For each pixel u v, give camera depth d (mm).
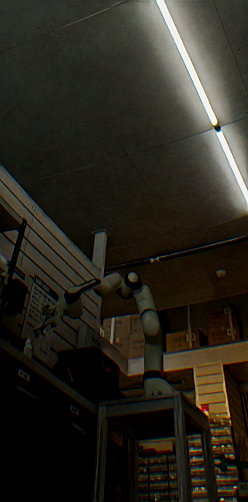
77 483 1510
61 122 2849
